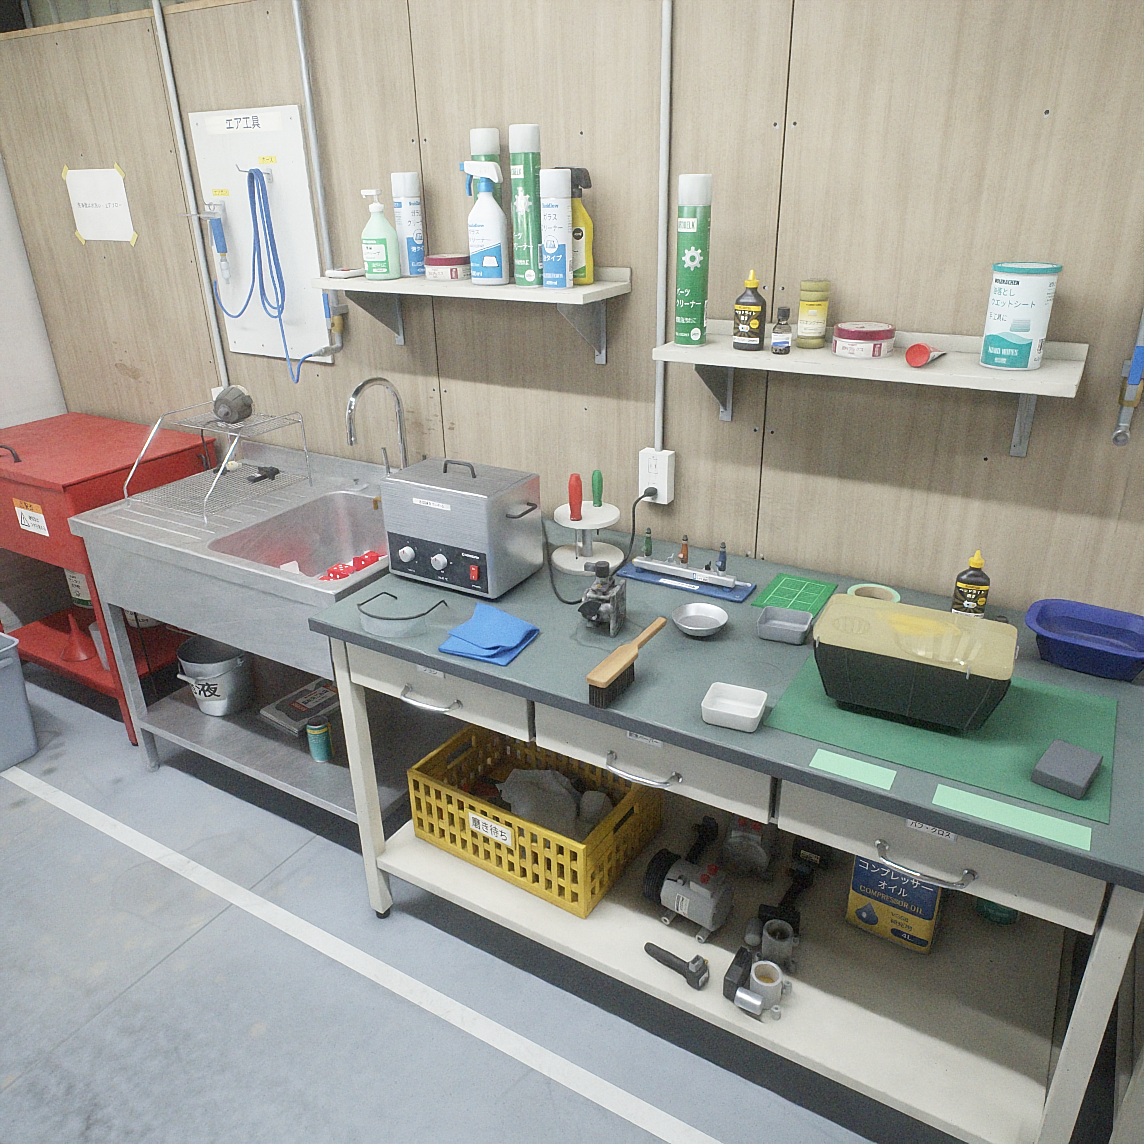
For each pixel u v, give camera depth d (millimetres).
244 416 2541
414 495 1896
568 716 1618
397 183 2109
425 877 2066
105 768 2805
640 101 1846
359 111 2209
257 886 2326
